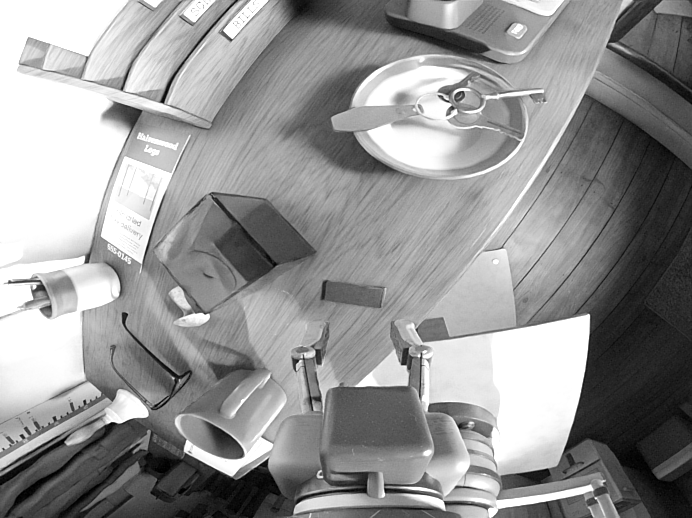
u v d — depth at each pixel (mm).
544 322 372
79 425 490
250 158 235
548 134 169
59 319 343
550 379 380
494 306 945
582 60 138
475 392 420
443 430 65
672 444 631
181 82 171
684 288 699
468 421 386
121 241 300
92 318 362
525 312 932
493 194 193
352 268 234
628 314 808
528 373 389
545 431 399
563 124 162
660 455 644
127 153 271
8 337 253
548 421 394
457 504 229
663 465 577
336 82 200
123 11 102
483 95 145
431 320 994
